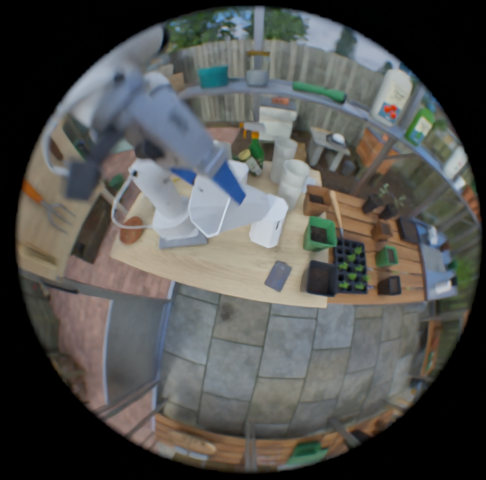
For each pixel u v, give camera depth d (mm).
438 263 514
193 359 986
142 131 84
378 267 538
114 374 417
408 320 1000
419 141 215
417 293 457
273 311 1189
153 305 957
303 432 574
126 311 658
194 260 455
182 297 1226
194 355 1004
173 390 814
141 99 74
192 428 490
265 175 614
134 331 708
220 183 160
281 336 1094
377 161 477
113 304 551
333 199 668
